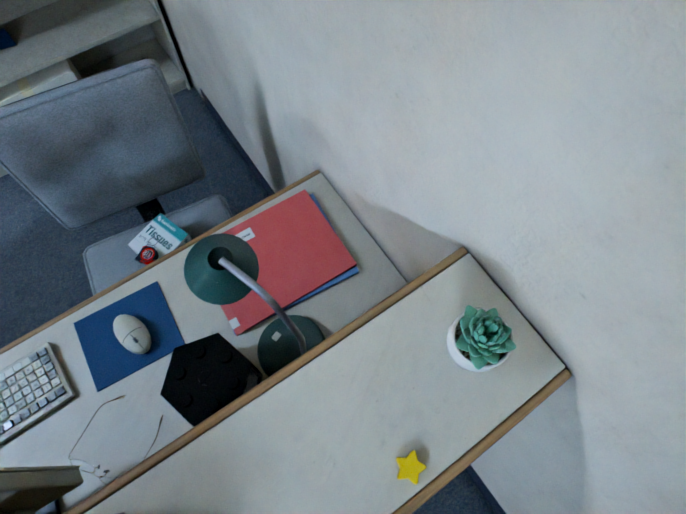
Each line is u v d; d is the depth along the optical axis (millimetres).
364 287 1040
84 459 864
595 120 396
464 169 614
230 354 809
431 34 524
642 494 650
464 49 491
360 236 1095
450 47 508
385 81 668
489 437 601
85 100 984
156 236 1249
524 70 435
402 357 643
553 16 377
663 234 396
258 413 604
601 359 570
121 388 924
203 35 1498
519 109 469
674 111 332
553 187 486
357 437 596
